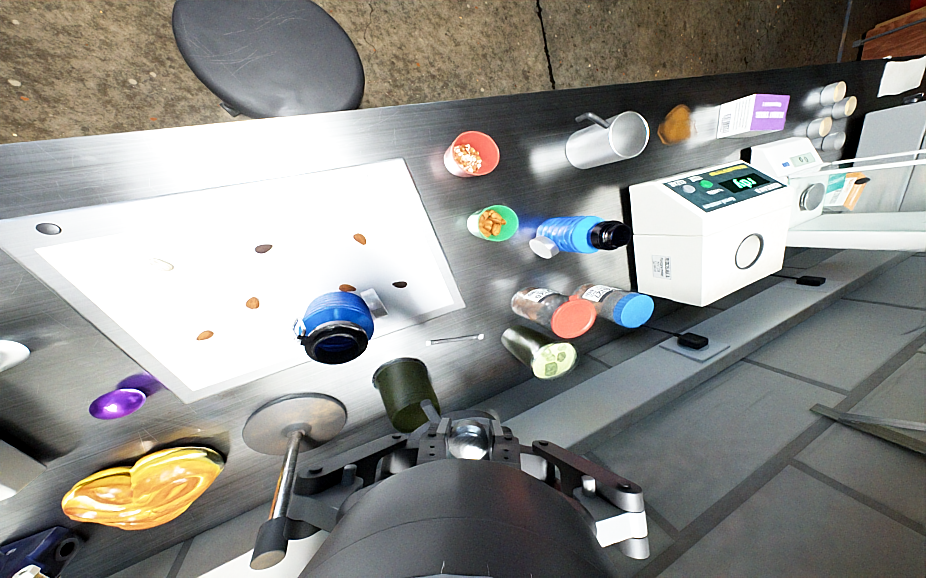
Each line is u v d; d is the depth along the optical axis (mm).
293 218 357
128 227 303
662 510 355
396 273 429
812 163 719
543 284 576
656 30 1524
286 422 430
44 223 277
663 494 372
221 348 368
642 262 635
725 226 512
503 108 441
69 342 326
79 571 400
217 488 441
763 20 1805
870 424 395
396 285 428
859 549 288
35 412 332
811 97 746
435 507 57
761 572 287
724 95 619
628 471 409
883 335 554
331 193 366
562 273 588
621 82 1534
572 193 538
